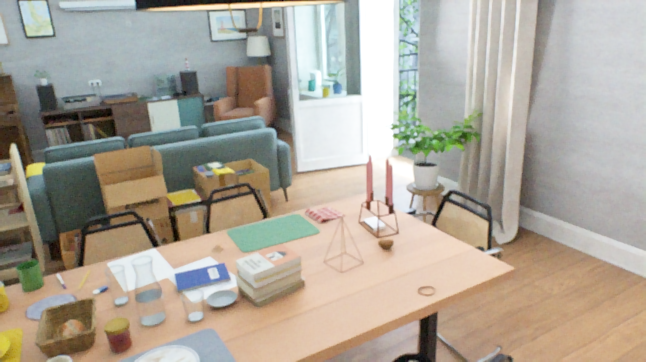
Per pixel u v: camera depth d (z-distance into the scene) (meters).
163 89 6.883
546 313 2.834
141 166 3.766
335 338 1.536
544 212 3.758
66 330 1.550
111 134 6.878
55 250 3.930
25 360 1.502
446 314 2.868
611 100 3.129
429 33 4.452
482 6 3.592
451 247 2.086
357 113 5.537
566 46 3.320
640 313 2.793
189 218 3.689
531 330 2.692
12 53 6.063
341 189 4.993
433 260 1.985
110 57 6.636
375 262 1.991
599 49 3.128
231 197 2.793
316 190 4.998
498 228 3.859
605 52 3.099
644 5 2.846
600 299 2.942
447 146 3.676
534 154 3.728
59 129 6.169
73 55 6.406
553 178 3.625
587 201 3.422
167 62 7.033
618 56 3.034
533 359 2.471
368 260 2.010
